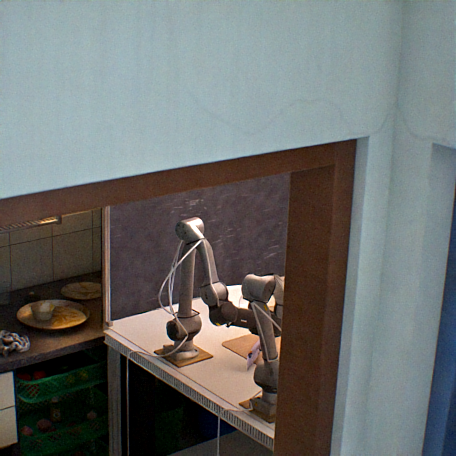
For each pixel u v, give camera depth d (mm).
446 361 1436
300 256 1420
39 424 3887
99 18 1007
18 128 982
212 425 4385
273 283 2769
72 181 1043
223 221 3818
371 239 1391
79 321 3755
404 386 1429
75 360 3897
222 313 3121
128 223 3537
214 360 3321
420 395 1460
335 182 1340
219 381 3174
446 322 1423
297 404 1486
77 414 4065
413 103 1320
